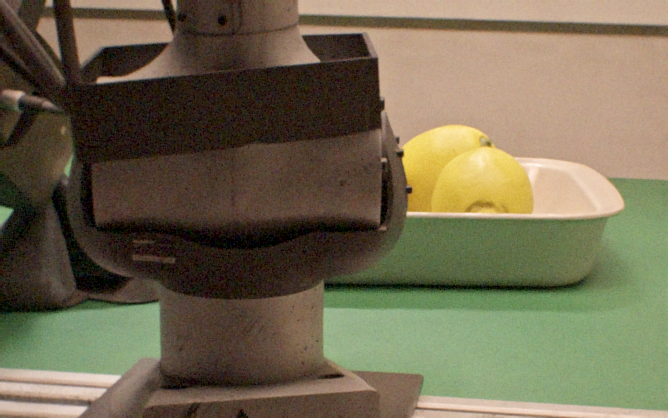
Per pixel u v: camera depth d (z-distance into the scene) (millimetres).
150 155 438
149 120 434
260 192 453
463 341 733
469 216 818
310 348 484
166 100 433
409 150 963
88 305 790
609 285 865
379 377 558
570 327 766
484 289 848
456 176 858
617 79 1576
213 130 441
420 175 950
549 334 751
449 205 856
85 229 457
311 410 456
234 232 463
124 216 452
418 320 773
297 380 477
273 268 462
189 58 447
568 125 1600
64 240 798
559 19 1551
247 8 439
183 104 435
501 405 544
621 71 1572
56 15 417
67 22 418
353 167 455
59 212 808
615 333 755
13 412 525
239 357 468
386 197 473
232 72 436
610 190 910
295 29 457
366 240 465
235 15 439
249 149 447
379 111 455
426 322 769
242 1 437
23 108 684
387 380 554
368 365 687
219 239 467
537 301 821
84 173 454
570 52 1577
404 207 484
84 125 429
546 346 728
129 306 789
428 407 544
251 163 448
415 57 1610
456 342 731
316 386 463
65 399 546
